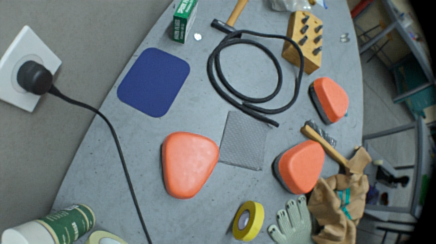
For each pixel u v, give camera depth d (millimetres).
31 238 150
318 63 368
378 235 938
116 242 304
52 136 283
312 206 314
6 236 137
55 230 199
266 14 467
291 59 413
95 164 363
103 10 257
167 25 448
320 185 302
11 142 192
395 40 1091
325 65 427
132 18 354
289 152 328
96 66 325
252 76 412
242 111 390
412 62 955
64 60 236
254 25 453
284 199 340
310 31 396
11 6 115
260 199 343
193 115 388
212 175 358
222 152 366
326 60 432
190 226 332
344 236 235
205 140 319
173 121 385
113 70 395
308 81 411
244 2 453
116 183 354
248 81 408
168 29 444
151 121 385
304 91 404
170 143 318
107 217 336
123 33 354
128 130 381
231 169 360
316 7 498
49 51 191
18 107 186
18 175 222
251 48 432
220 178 356
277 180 352
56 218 226
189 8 351
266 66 419
